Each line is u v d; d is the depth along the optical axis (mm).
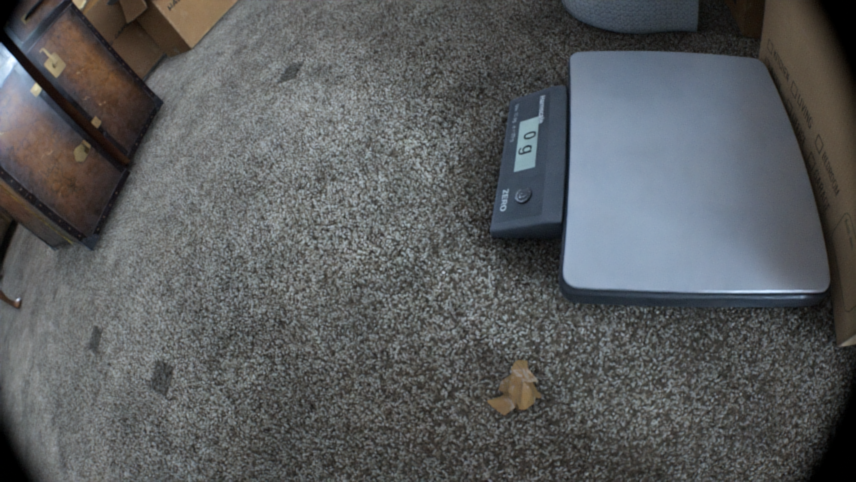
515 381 393
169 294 716
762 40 419
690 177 398
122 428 598
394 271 547
